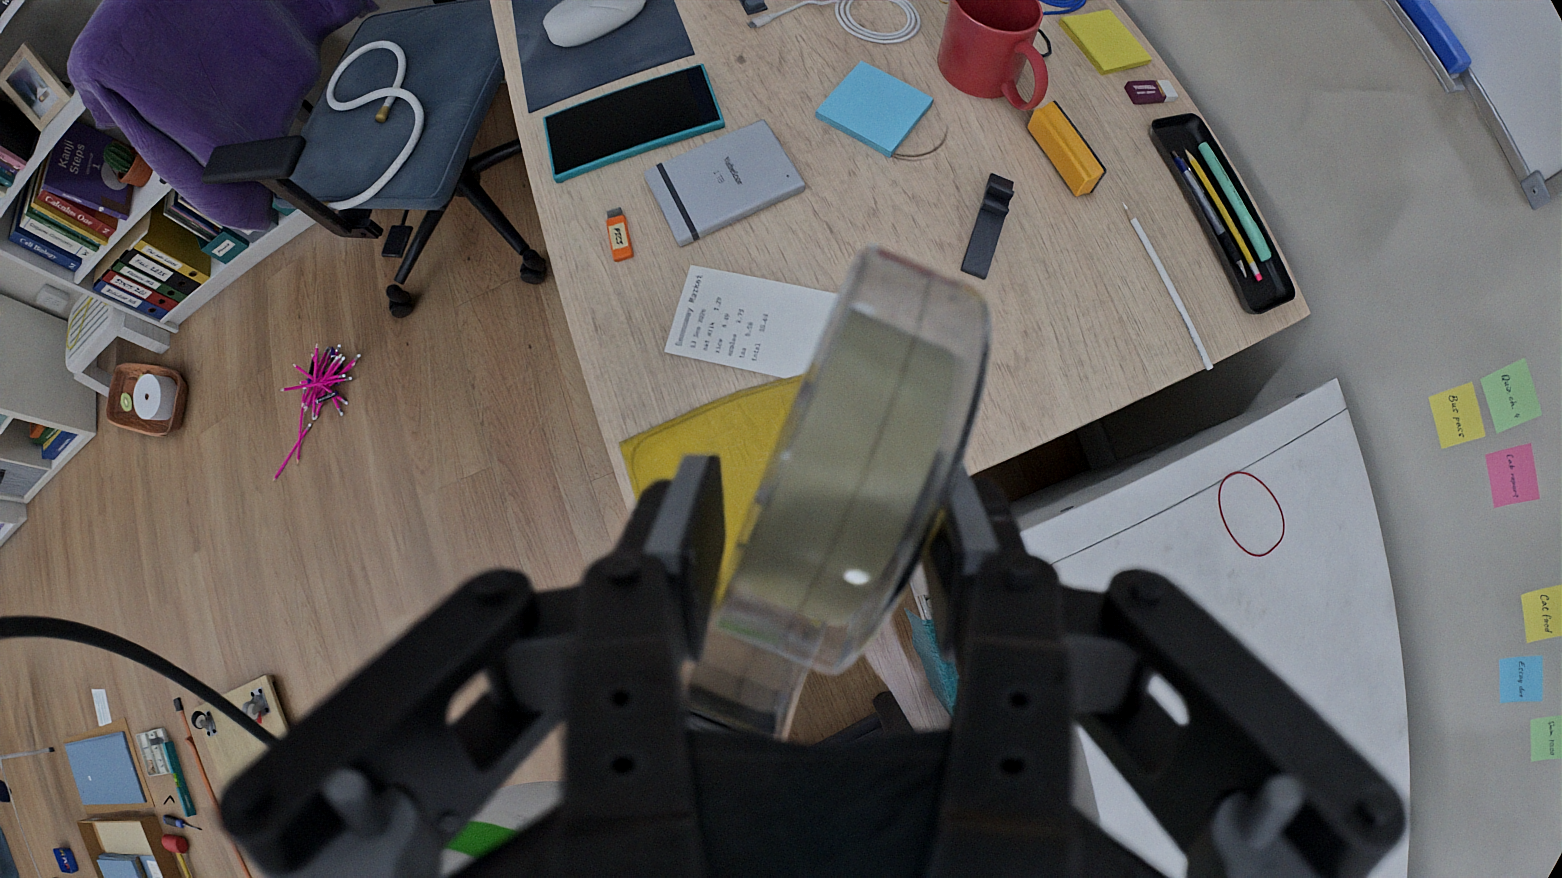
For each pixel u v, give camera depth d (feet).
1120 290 1.685
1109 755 0.269
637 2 1.873
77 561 4.388
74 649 4.222
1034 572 0.285
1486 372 1.001
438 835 0.233
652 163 1.829
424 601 4.098
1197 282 1.675
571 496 4.156
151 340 4.428
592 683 0.219
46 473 4.488
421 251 4.220
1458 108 0.804
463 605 0.283
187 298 4.405
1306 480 1.539
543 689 0.299
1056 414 1.640
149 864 3.686
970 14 1.724
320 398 4.305
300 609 4.140
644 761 0.187
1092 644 0.270
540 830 0.180
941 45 1.744
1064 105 1.795
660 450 1.676
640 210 1.804
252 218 2.992
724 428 1.675
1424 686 1.393
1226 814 0.176
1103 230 1.717
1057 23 1.856
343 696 0.221
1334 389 1.574
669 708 0.208
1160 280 1.683
